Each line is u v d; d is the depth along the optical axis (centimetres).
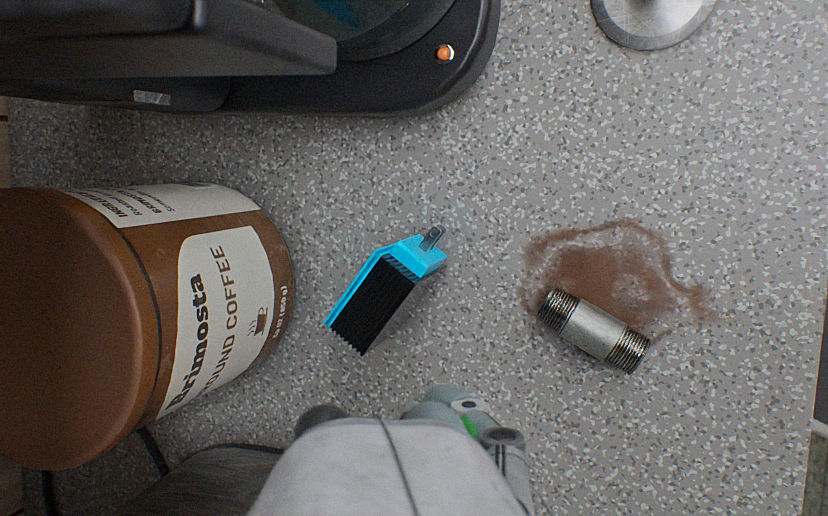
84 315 33.8
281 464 16.1
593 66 39.5
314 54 19.6
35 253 34.5
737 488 39.2
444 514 13.9
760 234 37.4
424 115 43.4
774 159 36.8
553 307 39.2
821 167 36.0
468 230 43.2
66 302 34.1
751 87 36.8
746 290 38.0
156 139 50.8
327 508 13.9
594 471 42.0
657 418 40.4
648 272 39.6
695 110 37.9
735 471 39.2
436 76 38.5
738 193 37.6
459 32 37.8
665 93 38.3
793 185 36.6
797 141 36.3
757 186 37.2
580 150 40.2
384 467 14.8
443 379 44.9
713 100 37.5
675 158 38.5
